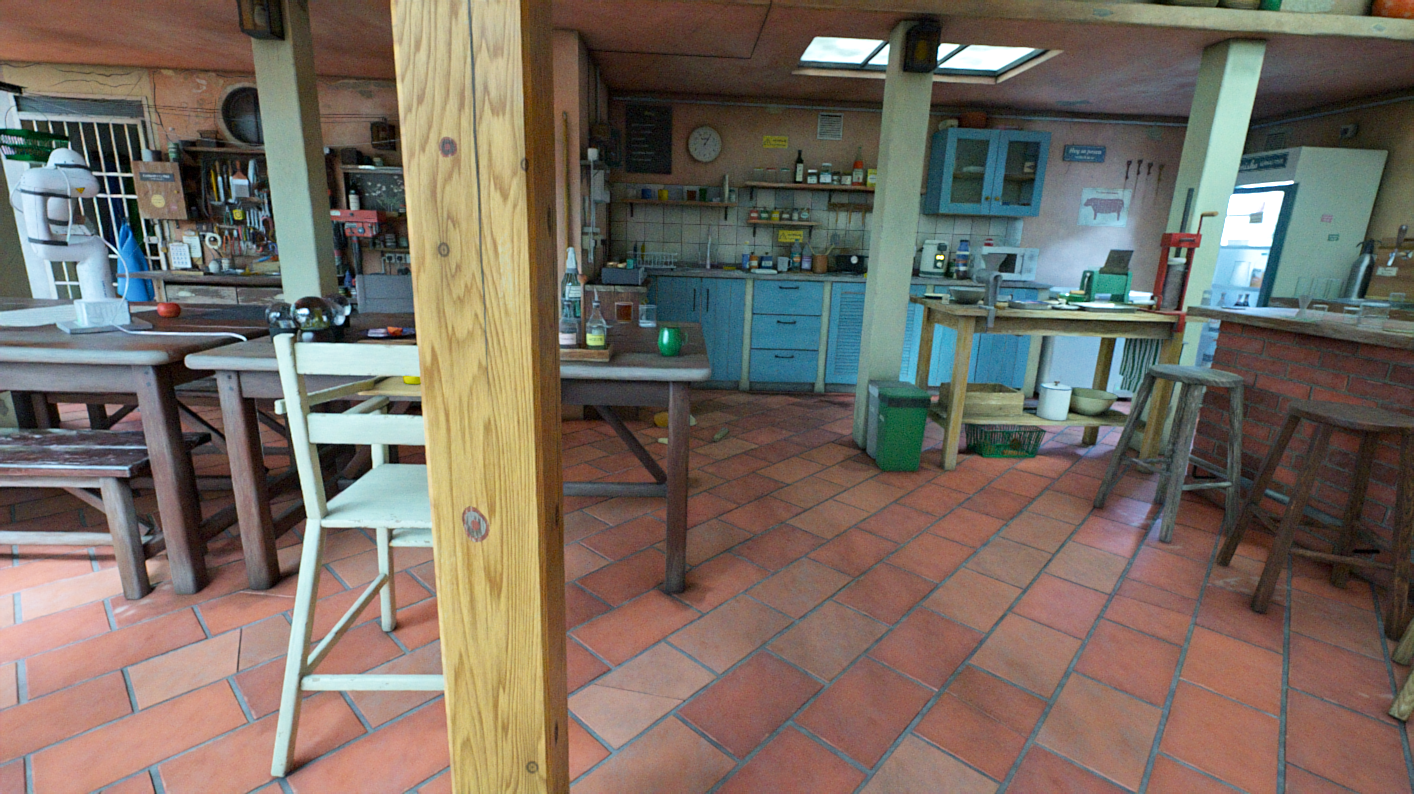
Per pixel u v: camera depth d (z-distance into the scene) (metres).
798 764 1.441
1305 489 2.035
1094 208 5.252
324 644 1.460
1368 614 2.136
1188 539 2.648
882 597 2.131
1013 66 4.019
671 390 1.936
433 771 1.387
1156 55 3.535
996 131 4.767
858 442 3.681
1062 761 1.476
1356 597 2.240
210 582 2.075
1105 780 1.431
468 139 0.726
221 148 4.736
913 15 3.050
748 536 2.530
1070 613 2.077
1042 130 4.823
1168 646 1.923
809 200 5.132
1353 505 2.208
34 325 2.104
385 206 4.961
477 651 0.889
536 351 0.794
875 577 2.256
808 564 2.329
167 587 2.038
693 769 1.417
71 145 5.263
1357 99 4.330
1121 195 5.235
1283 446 2.232
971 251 5.078
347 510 1.363
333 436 1.266
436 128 0.722
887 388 3.338
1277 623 2.063
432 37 0.699
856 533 2.591
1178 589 2.250
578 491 2.505
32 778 1.337
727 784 1.381
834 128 5.004
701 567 2.281
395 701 1.586
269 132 3.110
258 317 2.461
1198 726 1.601
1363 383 2.392
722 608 2.034
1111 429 4.247
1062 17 3.036
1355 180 4.149
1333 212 4.194
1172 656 1.876
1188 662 1.851
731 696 1.646
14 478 1.867
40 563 2.151
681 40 3.578
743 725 1.550
